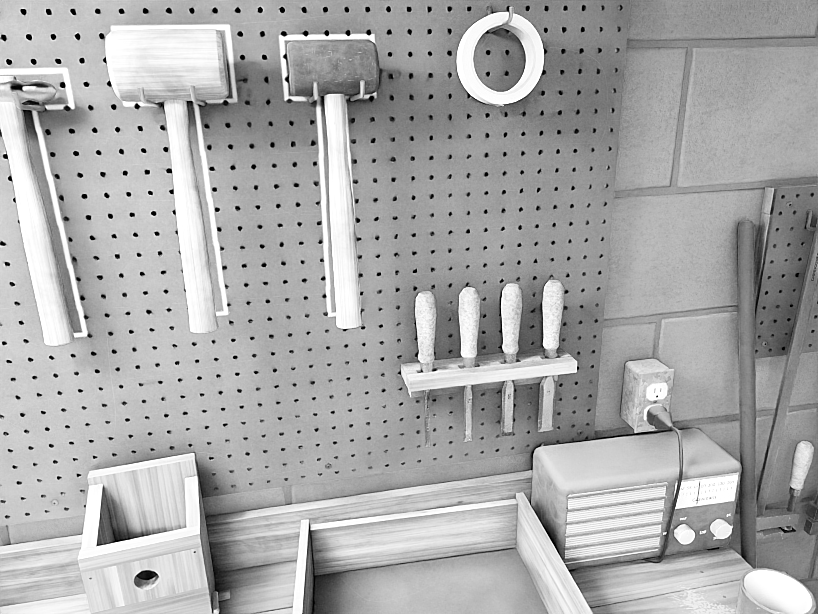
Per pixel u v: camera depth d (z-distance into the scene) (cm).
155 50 65.8
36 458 86.1
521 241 90.0
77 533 93.9
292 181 81.1
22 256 77.6
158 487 87.1
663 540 95.8
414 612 88.2
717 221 98.3
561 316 90.5
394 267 87.5
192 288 74.8
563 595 81.2
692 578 94.3
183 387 87.0
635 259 97.5
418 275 88.5
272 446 92.6
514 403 98.4
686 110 91.6
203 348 85.8
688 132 92.6
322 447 94.3
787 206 96.6
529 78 77.1
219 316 84.8
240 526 96.5
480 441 99.5
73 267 79.2
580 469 93.6
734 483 94.5
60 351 82.2
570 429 102.1
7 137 69.8
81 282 79.9
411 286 88.9
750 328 98.9
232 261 82.8
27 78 71.7
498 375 89.6
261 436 91.9
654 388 98.8
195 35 67.1
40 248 73.7
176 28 73.0
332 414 92.8
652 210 95.5
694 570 95.8
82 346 82.5
